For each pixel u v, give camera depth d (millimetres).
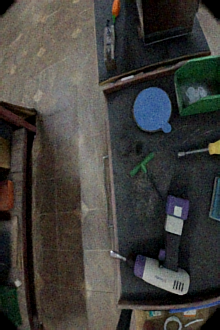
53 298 1289
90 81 1497
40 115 1648
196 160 384
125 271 400
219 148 345
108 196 1269
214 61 353
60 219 1380
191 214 370
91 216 1289
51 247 1369
